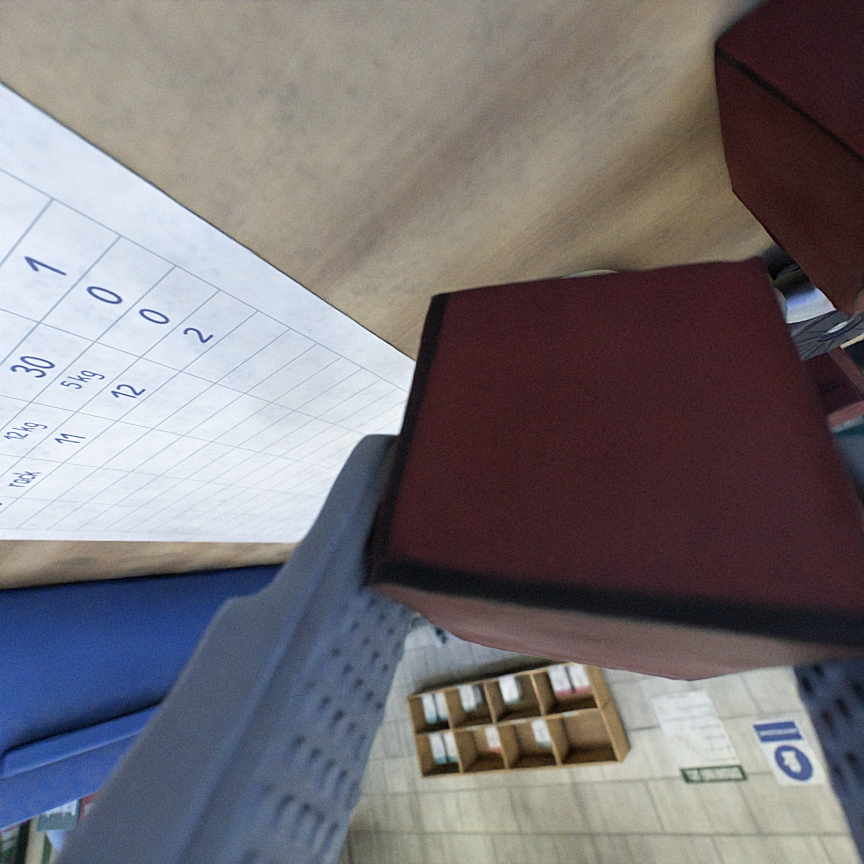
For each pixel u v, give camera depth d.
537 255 0.127
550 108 0.090
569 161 0.102
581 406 0.054
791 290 0.121
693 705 2.185
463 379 0.062
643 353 0.056
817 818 1.843
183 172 0.081
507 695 2.635
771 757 1.969
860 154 0.067
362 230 0.103
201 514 0.233
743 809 1.992
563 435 0.052
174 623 0.305
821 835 1.828
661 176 0.114
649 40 0.083
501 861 2.598
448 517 0.051
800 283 0.121
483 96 0.084
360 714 0.053
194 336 0.118
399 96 0.080
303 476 0.225
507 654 2.852
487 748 2.789
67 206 0.080
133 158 0.077
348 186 0.093
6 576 0.237
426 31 0.072
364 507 0.060
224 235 0.094
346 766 0.050
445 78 0.079
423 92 0.080
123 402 0.134
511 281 0.134
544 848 2.469
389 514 0.053
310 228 0.099
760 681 2.050
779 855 1.889
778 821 1.914
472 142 0.091
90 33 0.062
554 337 0.061
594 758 2.288
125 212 0.084
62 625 0.261
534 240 0.122
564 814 2.443
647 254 0.141
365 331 0.136
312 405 0.166
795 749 1.927
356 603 0.053
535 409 0.056
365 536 0.055
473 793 2.793
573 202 0.113
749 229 0.144
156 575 0.315
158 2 0.061
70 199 0.080
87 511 0.193
